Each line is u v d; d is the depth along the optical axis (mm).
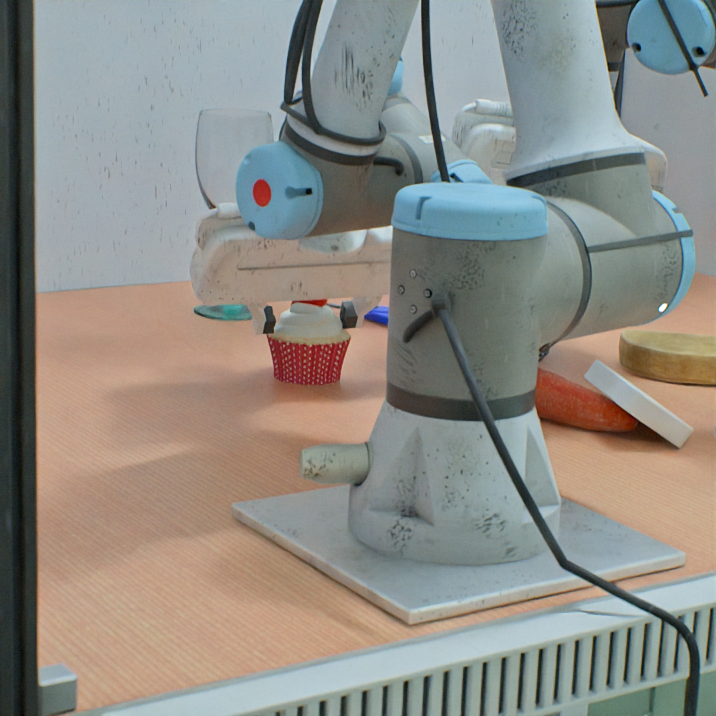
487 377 992
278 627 920
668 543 1074
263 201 1111
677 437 1269
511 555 1005
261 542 1046
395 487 1014
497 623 946
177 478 1160
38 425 1267
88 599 948
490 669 910
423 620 932
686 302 1797
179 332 1573
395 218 1003
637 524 1107
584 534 1057
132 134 1735
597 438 1294
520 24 1079
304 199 1096
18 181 739
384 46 1070
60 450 1210
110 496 1118
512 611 956
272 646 896
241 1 1765
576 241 1030
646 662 976
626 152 1070
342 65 1076
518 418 1011
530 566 999
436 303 969
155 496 1122
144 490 1133
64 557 1008
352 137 1094
